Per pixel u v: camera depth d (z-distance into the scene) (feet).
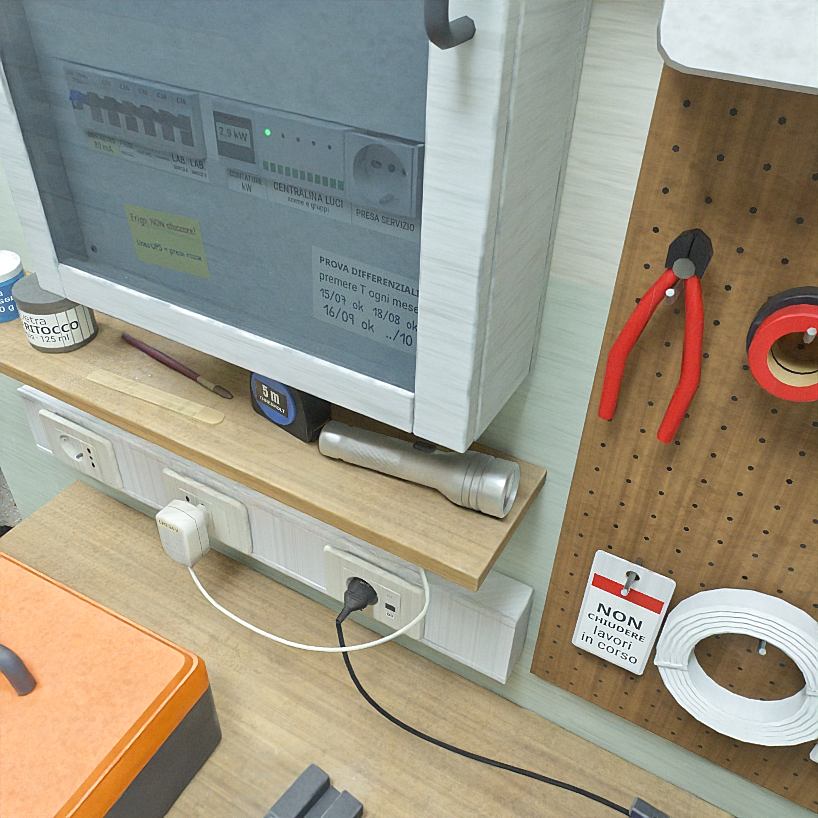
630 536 2.032
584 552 2.150
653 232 1.562
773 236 1.451
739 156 1.406
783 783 2.249
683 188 1.486
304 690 2.834
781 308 1.446
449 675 2.897
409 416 1.714
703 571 1.972
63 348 2.490
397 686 2.856
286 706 2.783
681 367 1.611
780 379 1.445
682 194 1.493
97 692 2.277
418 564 1.920
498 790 2.570
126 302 2.017
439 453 1.999
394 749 2.670
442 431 1.686
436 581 2.438
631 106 1.514
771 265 1.481
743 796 2.469
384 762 2.633
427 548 1.898
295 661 2.927
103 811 2.134
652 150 1.477
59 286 2.135
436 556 1.879
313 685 2.851
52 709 2.233
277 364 1.845
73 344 2.498
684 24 1.119
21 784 2.065
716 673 2.145
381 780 2.585
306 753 2.651
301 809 2.436
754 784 2.411
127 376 2.411
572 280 1.783
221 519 2.819
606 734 2.658
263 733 2.702
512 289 1.595
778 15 1.057
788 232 1.434
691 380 1.600
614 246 1.687
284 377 1.858
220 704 2.783
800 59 1.071
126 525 3.437
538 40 1.277
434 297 1.498
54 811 2.014
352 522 1.966
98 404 2.301
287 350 1.803
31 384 2.435
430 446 2.009
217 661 2.918
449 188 1.352
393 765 2.626
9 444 3.853
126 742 2.178
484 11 1.160
